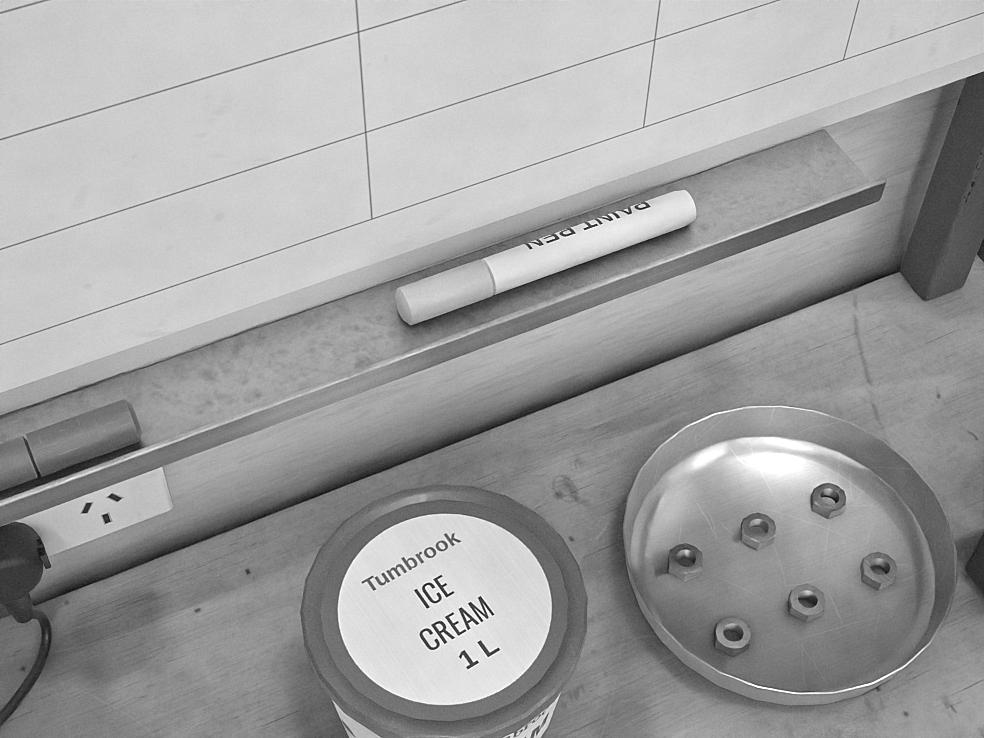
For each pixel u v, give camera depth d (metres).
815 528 0.821
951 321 0.914
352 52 0.555
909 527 0.817
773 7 0.642
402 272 0.665
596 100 0.636
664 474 0.831
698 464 0.841
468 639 0.674
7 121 0.509
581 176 0.670
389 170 0.611
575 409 0.870
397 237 0.645
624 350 0.906
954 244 0.881
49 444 0.590
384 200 0.624
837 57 0.688
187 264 0.600
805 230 0.896
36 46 0.492
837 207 0.690
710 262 0.677
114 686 0.764
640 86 0.642
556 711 0.759
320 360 0.638
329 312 0.654
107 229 0.567
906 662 0.741
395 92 0.580
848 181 0.705
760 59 0.665
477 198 0.649
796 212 0.680
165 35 0.512
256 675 0.768
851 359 0.895
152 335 0.622
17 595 0.706
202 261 0.603
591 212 0.691
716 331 0.938
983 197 0.854
